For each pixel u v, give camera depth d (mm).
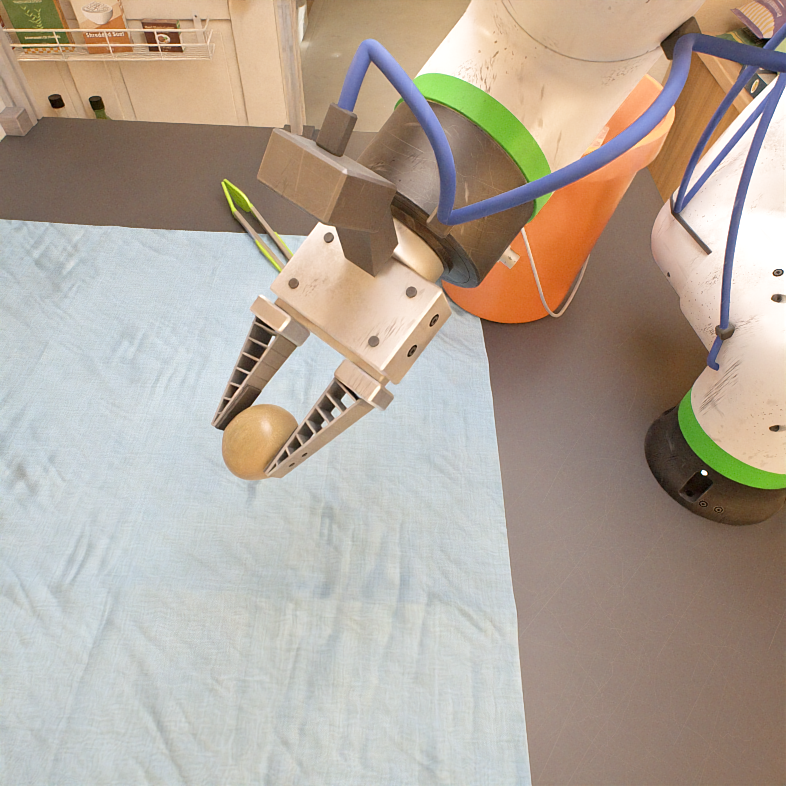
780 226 499
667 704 483
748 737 470
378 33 3646
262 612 516
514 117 272
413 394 678
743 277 494
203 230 876
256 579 535
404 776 445
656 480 621
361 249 279
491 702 479
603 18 225
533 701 482
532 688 488
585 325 769
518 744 461
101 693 475
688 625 525
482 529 578
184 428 644
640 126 201
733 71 1277
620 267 849
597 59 250
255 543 561
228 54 1371
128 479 601
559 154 290
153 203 917
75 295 774
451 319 768
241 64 1382
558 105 277
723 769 455
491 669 496
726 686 494
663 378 714
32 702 469
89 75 1372
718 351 511
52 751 449
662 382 710
